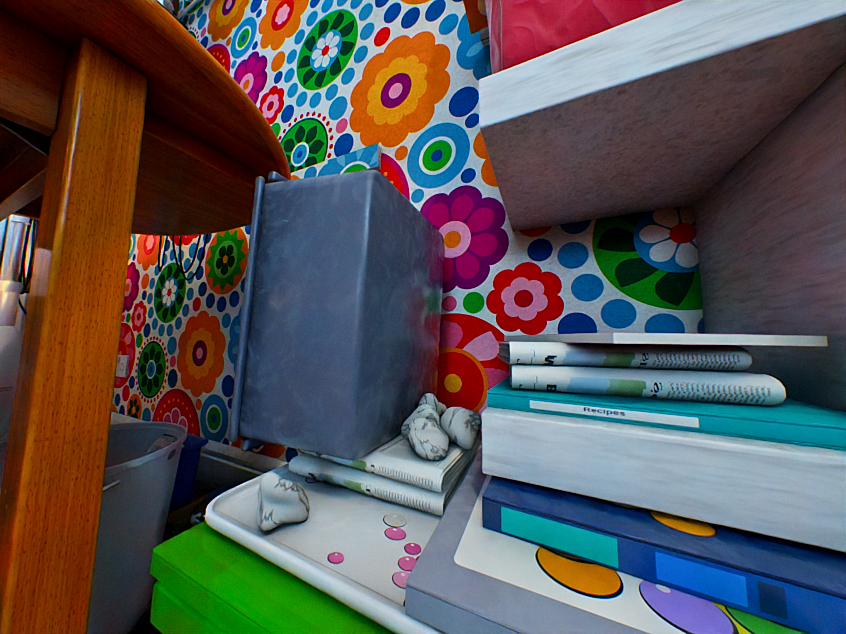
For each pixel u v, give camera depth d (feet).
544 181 1.145
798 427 0.564
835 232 0.682
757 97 0.741
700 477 0.580
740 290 1.022
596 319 1.452
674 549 0.515
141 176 1.719
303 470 1.047
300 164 2.553
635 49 0.699
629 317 1.392
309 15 2.689
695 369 0.799
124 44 0.940
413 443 0.936
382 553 0.694
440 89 1.983
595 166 1.042
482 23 1.624
